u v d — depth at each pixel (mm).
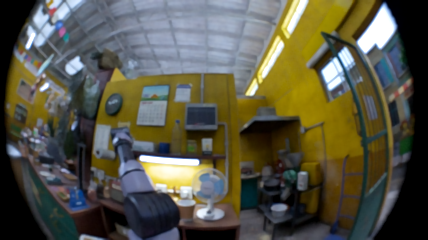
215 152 939
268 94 3555
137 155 822
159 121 999
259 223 1577
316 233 721
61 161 966
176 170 888
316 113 1626
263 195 2393
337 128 1148
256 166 3091
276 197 2567
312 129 1715
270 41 3066
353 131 846
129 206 210
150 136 970
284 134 2658
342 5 521
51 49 1979
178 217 255
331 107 1280
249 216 1927
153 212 214
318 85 1543
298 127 2135
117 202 554
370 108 428
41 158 412
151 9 2877
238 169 893
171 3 2558
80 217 272
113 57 1338
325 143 1368
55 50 2099
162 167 891
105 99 1083
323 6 910
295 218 1155
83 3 1539
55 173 482
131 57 4805
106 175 828
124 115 1026
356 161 711
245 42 3621
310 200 1224
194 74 1172
